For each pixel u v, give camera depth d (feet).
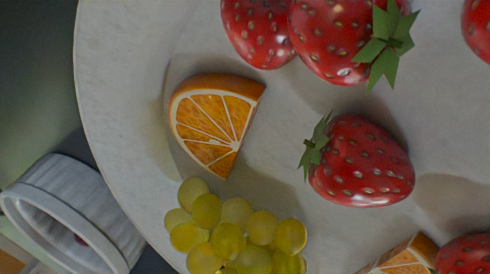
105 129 0.928
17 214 1.428
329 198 0.640
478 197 0.672
